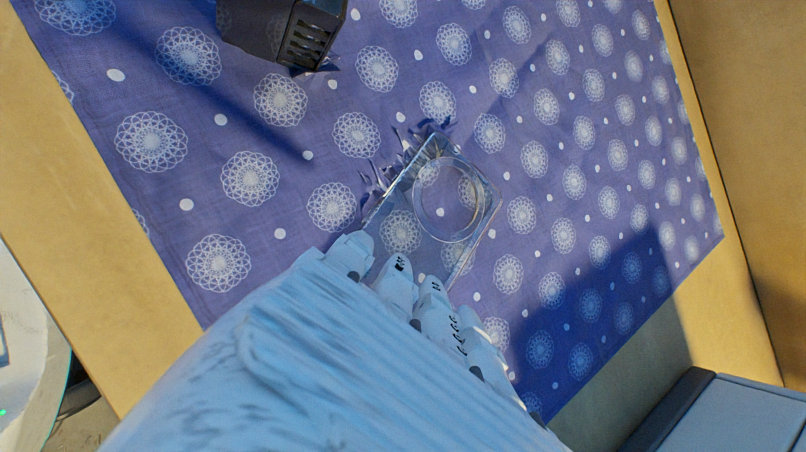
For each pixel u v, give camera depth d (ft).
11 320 1.681
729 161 1.448
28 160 0.562
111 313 0.597
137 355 0.610
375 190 0.799
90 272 0.588
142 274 0.619
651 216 1.265
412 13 0.874
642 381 1.203
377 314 0.179
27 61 0.567
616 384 1.145
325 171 0.761
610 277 1.152
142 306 0.616
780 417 1.002
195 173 0.657
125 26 0.616
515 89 1.011
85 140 0.594
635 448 1.076
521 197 1.002
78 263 0.582
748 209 1.467
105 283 0.596
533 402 0.984
